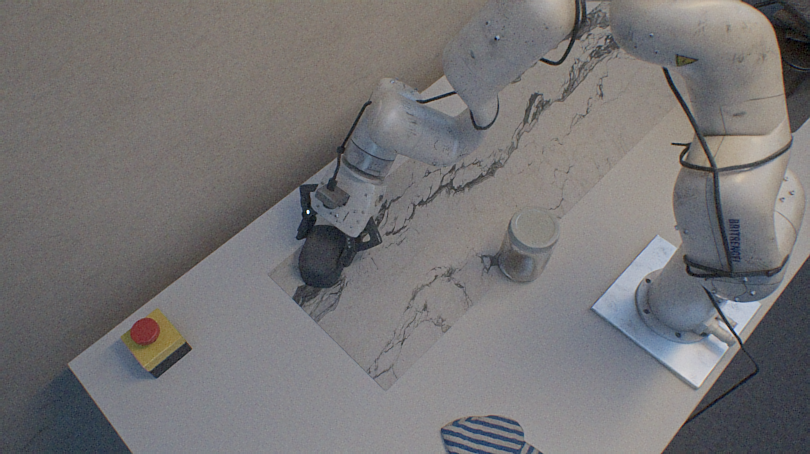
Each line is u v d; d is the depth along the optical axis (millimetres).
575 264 1012
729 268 641
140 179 926
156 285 1108
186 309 993
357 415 892
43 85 728
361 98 1202
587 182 1098
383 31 1122
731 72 563
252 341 959
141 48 791
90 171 852
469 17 1298
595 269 1006
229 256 1044
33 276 895
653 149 1135
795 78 974
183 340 921
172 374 935
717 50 541
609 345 935
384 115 790
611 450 853
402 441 870
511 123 1179
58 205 849
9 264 852
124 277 1035
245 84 959
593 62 1260
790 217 675
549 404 890
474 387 908
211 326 976
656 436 861
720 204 595
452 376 918
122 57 779
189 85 882
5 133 731
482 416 885
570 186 1095
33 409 1078
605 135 1155
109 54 764
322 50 1037
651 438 860
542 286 993
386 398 904
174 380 930
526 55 642
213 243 1151
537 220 905
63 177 827
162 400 914
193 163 985
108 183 888
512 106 1202
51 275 918
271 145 1095
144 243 1018
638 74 1237
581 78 1236
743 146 604
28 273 885
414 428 879
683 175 627
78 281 965
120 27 752
